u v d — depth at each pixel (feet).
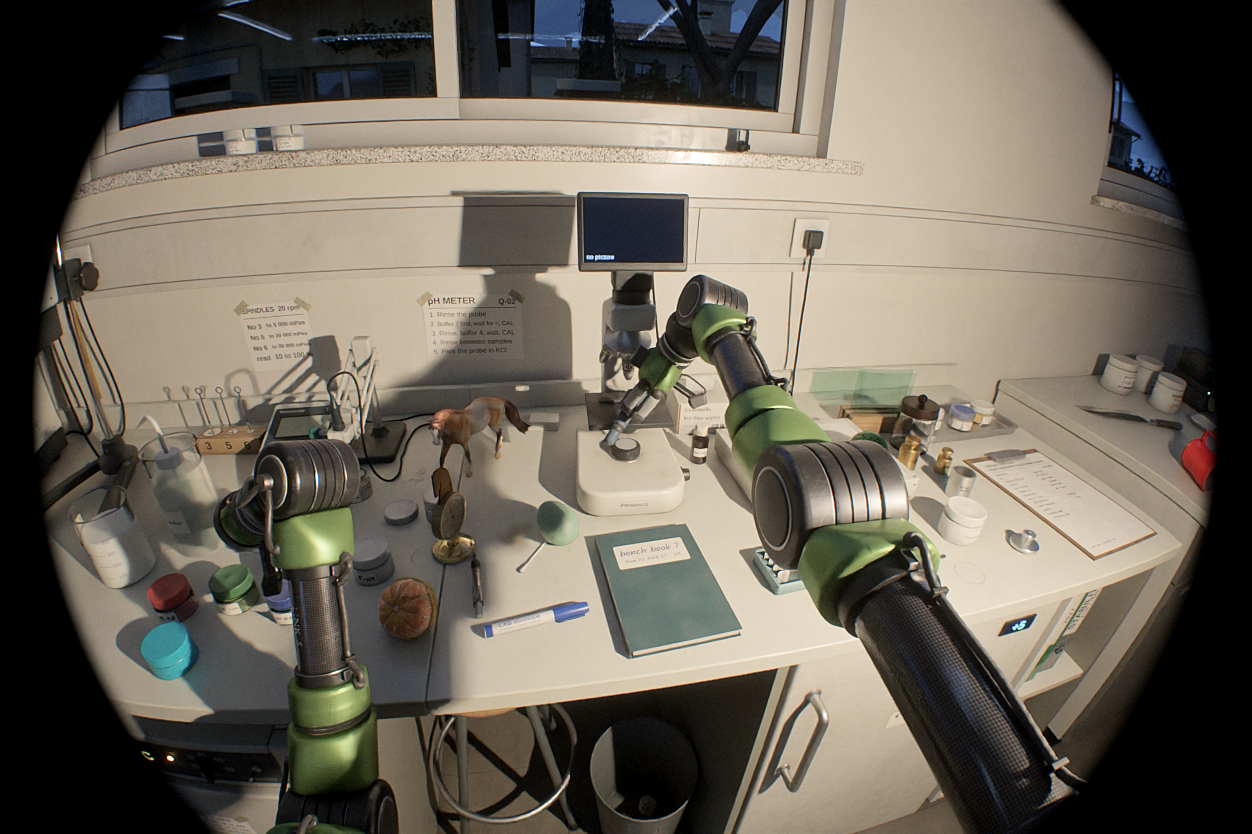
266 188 3.014
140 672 1.716
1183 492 3.012
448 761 4.241
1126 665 3.428
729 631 2.075
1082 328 4.741
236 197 2.997
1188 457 3.168
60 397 3.250
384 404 3.685
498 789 4.056
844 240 3.726
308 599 1.456
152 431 3.383
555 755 4.356
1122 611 2.912
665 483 2.762
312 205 2.994
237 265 3.051
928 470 3.272
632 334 2.677
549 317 3.745
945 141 3.652
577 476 2.808
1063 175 3.941
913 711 0.885
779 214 3.555
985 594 2.300
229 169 2.603
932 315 4.335
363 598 2.205
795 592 2.329
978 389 4.818
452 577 2.350
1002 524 2.772
